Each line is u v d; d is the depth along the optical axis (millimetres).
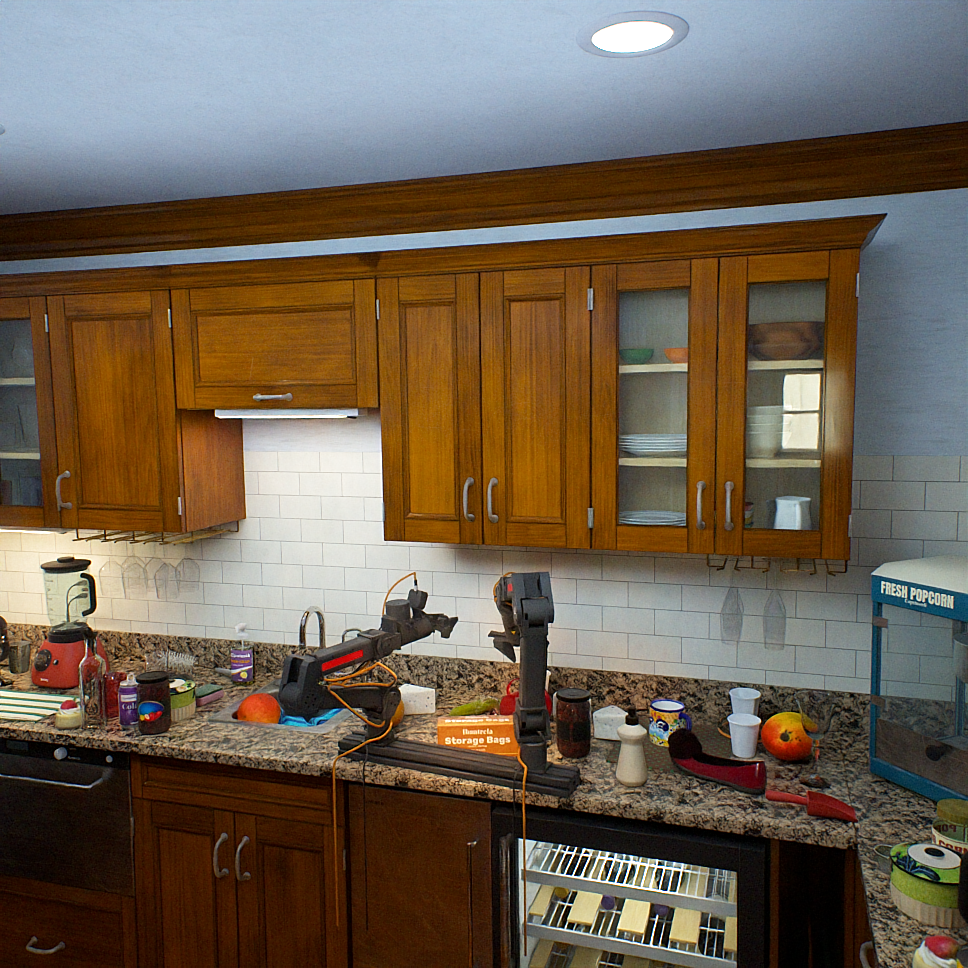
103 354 2663
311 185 2616
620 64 1699
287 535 2902
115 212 2884
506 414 2284
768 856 2531
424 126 2062
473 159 2351
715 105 1950
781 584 2435
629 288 2157
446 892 2182
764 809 1957
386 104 1906
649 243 2108
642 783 2075
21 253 3107
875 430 2332
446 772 2140
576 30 1539
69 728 2496
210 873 2408
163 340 2584
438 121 2026
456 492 2351
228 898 2388
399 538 2415
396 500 2406
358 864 2252
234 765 2299
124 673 2994
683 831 1974
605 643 2606
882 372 2313
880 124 2121
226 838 2367
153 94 1838
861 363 2326
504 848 2006
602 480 2225
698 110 1981
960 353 2255
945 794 1950
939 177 2212
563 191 2469
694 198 2392
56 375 2714
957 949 1379
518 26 1519
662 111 1982
